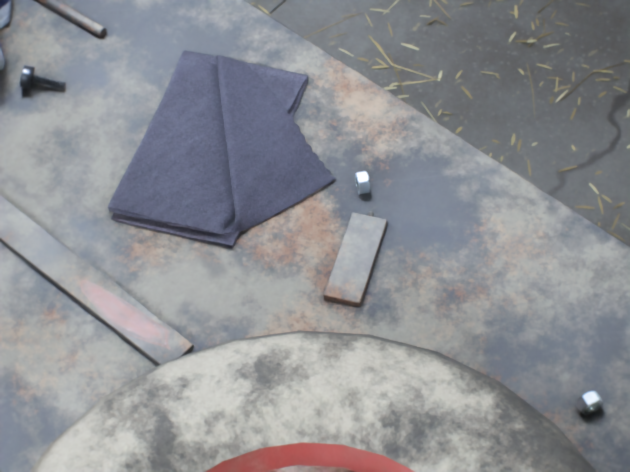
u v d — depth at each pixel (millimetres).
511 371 1043
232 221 1113
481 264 1091
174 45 1213
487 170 1137
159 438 921
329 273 1091
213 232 1106
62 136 1166
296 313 1073
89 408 1036
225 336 1064
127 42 1216
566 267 1088
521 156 2219
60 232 1116
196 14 1231
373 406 930
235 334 1065
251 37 1216
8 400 1040
